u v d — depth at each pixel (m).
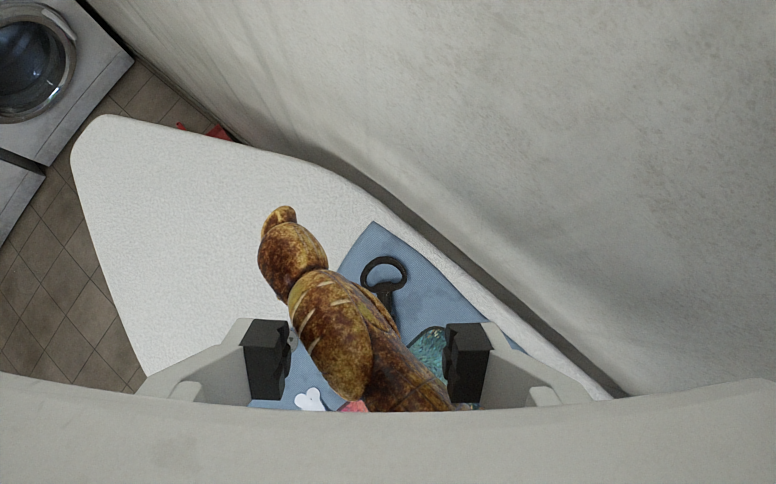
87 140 0.446
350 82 0.284
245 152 0.450
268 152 0.453
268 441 0.051
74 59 1.065
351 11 0.196
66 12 0.948
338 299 0.105
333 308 0.103
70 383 1.238
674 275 0.186
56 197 1.310
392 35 0.192
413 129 0.282
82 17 1.013
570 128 0.159
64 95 1.162
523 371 0.083
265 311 0.432
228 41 0.397
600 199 0.186
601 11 0.099
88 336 1.260
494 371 0.092
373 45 0.214
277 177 0.448
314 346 0.101
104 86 1.308
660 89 0.107
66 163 1.325
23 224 1.293
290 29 0.267
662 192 0.145
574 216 0.221
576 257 0.265
